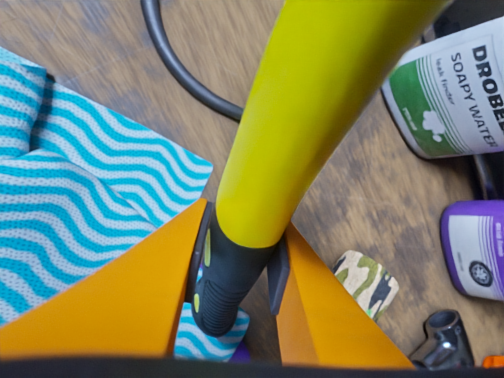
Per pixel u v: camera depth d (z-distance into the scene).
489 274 0.375
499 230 0.352
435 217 0.399
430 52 0.291
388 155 0.348
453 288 0.422
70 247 0.155
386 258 0.348
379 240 0.341
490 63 0.261
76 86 0.166
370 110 0.330
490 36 0.254
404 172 0.364
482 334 0.466
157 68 0.194
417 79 0.304
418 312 0.380
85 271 0.161
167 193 0.199
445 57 0.281
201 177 0.218
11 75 0.137
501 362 0.464
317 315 0.072
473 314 0.451
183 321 0.197
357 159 0.321
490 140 0.310
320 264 0.094
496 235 0.355
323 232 0.296
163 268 0.061
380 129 0.340
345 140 0.310
